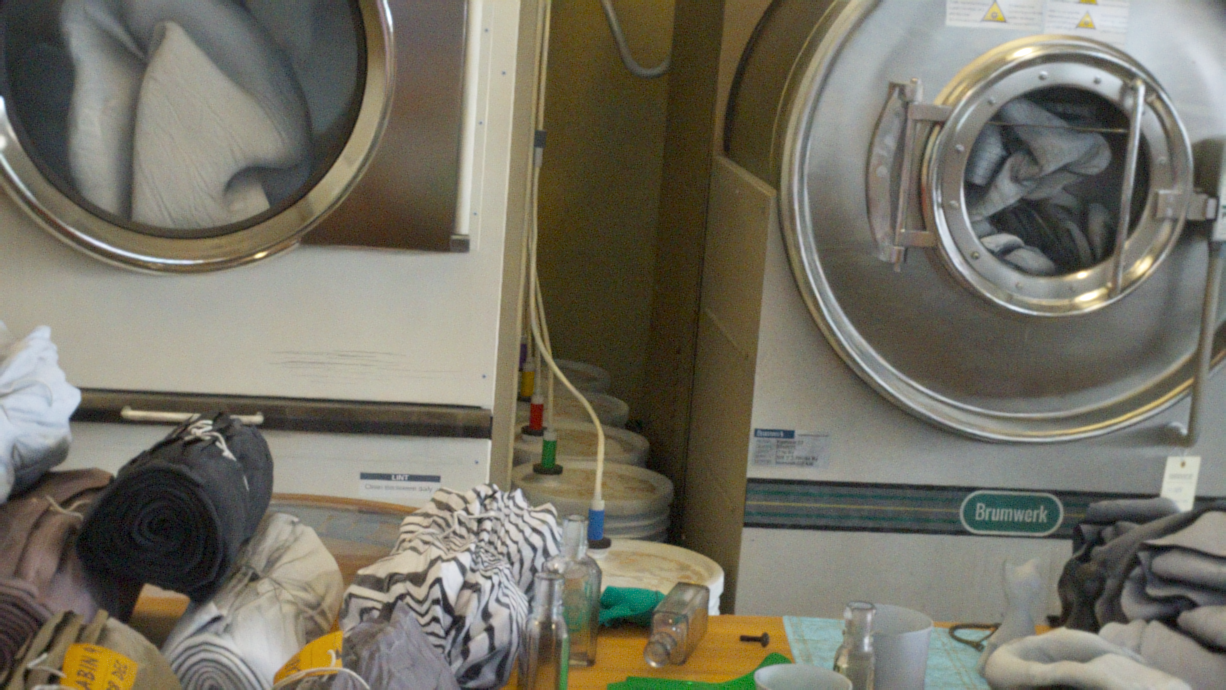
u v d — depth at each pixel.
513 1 3.435
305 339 3.500
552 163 5.134
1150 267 3.484
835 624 2.075
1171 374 3.607
